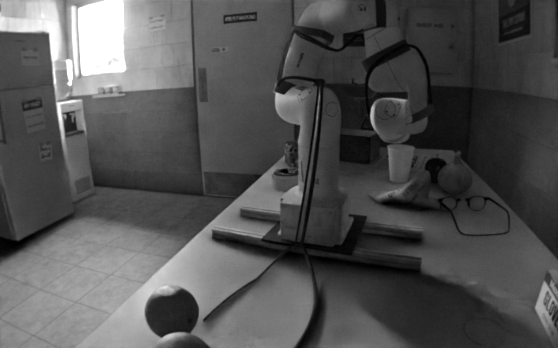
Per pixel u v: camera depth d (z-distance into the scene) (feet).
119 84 10.481
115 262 6.651
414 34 7.444
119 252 7.074
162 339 1.107
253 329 1.475
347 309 1.591
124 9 9.758
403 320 1.475
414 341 1.332
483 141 6.981
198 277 1.903
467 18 7.396
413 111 2.205
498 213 2.584
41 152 7.781
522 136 4.937
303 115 2.056
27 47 7.040
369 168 4.078
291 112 2.183
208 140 10.130
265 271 1.905
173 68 9.829
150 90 10.223
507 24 5.334
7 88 6.669
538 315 1.357
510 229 2.281
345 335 1.412
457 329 1.367
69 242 7.456
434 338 1.334
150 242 7.571
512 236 2.172
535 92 4.431
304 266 2.004
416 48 2.162
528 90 4.676
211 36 9.278
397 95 8.383
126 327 1.459
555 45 3.651
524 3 4.532
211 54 9.417
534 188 4.447
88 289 5.659
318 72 8.774
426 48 7.453
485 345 1.242
